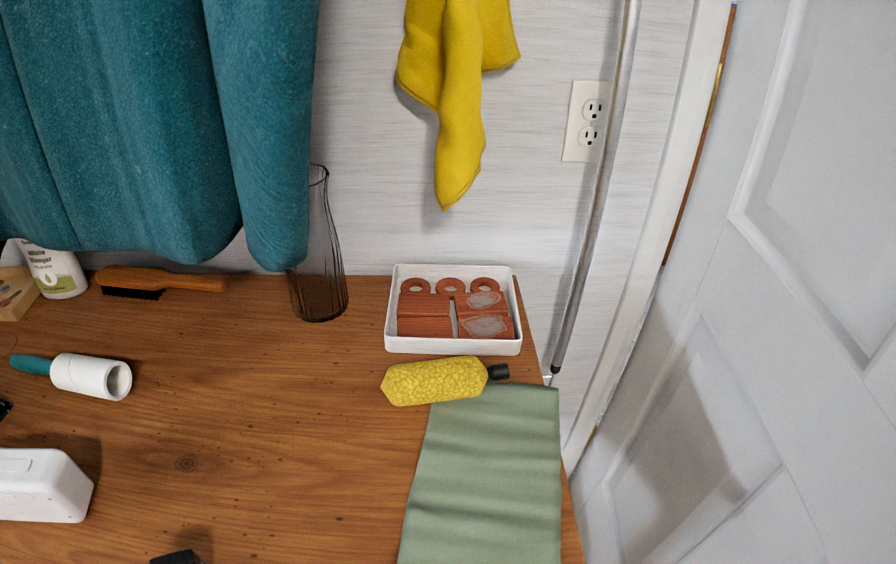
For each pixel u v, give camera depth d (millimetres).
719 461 492
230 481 412
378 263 706
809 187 375
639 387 757
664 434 650
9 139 374
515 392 501
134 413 473
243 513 384
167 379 520
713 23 479
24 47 325
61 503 327
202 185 394
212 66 367
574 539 357
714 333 539
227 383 519
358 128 588
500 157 606
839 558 269
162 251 432
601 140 582
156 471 414
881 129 281
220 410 486
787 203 410
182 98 347
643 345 758
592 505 913
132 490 392
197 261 423
